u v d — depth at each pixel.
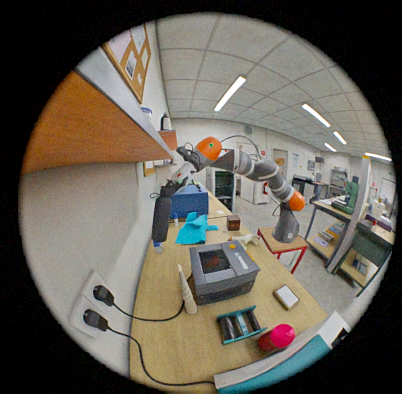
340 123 1.039
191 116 2.461
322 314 0.160
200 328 0.234
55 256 0.072
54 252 0.072
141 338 0.165
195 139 2.781
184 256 0.568
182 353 0.147
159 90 0.900
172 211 0.957
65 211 0.119
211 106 1.942
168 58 0.563
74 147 0.063
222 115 2.425
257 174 0.684
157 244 0.557
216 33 0.267
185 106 1.886
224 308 0.304
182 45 0.405
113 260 0.271
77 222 0.153
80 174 0.165
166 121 0.894
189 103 1.770
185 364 0.112
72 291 0.080
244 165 0.595
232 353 0.146
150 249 0.602
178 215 0.980
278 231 0.908
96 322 0.076
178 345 0.171
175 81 1.030
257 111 1.976
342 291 0.568
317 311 0.183
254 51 0.437
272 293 0.330
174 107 1.872
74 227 0.141
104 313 0.134
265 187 3.570
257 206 3.735
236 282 0.304
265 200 3.902
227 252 0.392
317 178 4.227
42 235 0.052
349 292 0.475
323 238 1.471
